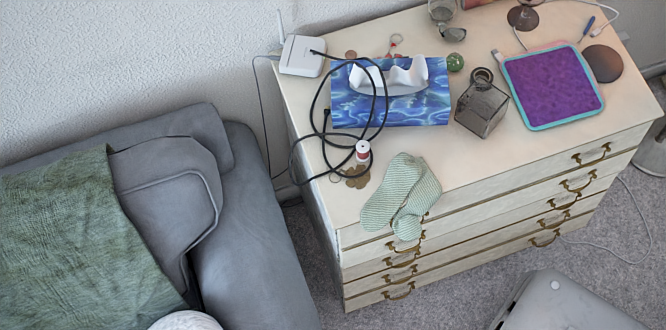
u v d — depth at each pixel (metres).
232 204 1.799
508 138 1.619
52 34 1.484
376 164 1.602
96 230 1.570
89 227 1.562
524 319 1.961
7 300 1.587
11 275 1.563
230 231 1.770
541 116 1.627
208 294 1.751
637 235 2.364
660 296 2.275
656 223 2.379
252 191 1.831
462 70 1.696
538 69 1.678
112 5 1.476
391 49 1.726
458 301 2.293
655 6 2.213
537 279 2.016
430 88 1.590
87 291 1.634
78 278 1.610
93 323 1.697
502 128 1.630
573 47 1.700
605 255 2.339
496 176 1.618
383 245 1.733
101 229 1.572
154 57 1.655
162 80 1.734
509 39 1.729
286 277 1.743
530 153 1.602
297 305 1.716
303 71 1.679
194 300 1.860
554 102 1.641
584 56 1.696
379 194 1.567
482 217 1.802
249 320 1.678
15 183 1.584
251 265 1.733
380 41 1.736
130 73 1.673
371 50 1.726
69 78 1.615
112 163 1.607
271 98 1.951
